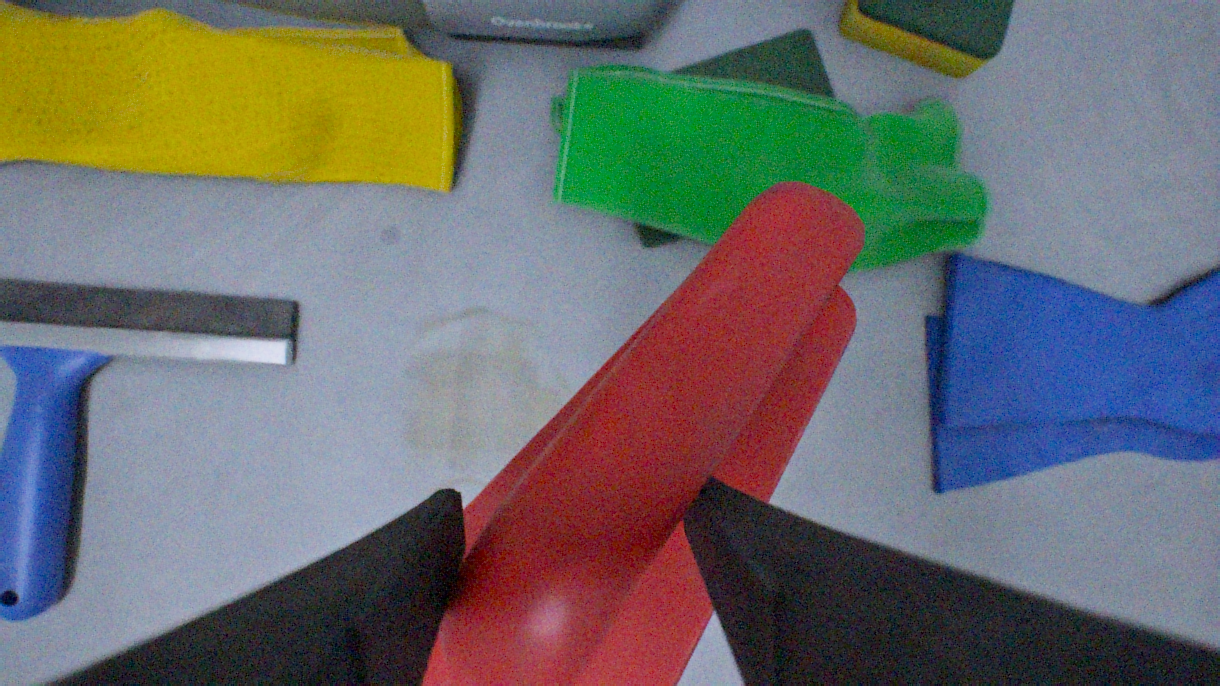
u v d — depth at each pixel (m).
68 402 0.326
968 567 0.386
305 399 0.350
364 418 0.353
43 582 0.317
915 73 0.392
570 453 0.098
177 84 0.310
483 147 0.364
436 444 0.356
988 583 0.060
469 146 0.363
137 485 0.340
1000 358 0.377
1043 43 0.401
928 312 0.388
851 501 0.380
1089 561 0.394
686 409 0.102
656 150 0.338
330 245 0.354
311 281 0.352
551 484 0.095
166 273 0.345
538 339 0.364
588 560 0.090
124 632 0.337
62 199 0.341
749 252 0.119
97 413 0.339
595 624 0.090
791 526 0.081
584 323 0.367
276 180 0.334
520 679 0.091
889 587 0.061
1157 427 0.397
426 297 0.358
